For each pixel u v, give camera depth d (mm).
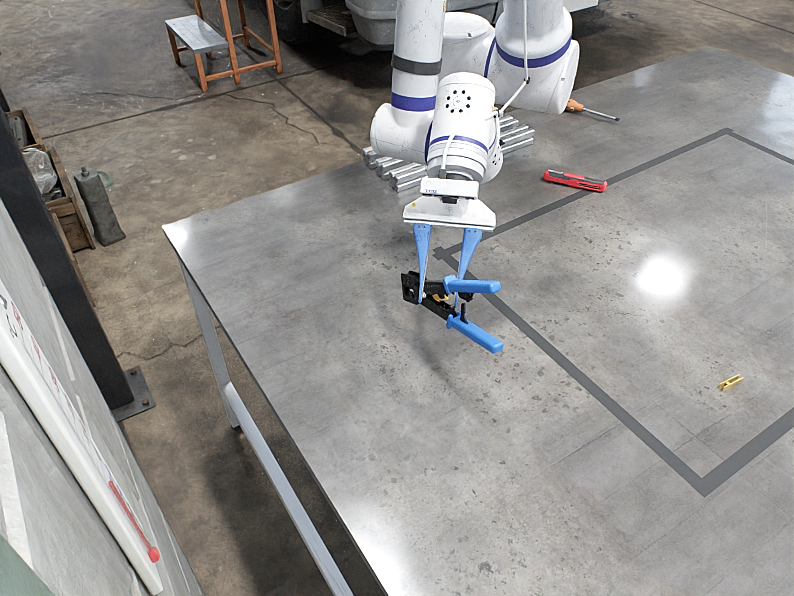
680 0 4748
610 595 820
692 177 1557
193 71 3894
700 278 1278
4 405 257
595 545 870
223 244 1381
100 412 605
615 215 1443
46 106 3562
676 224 1415
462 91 1036
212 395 2019
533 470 958
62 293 1654
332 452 986
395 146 1206
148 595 414
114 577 322
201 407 1984
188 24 3791
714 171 1576
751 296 1237
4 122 1357
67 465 316
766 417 1024
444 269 1309
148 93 3671
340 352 1141
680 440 994
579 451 981
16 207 1469
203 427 1927
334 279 1290
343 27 3303
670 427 1012
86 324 1745
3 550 161
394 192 1525
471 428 1016
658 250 1347
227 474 1806
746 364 1108
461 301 1237
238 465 1827
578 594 822
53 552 226
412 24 1091
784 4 4654
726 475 947
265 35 4325
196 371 2094
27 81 3816
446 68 1430
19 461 232
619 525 891
